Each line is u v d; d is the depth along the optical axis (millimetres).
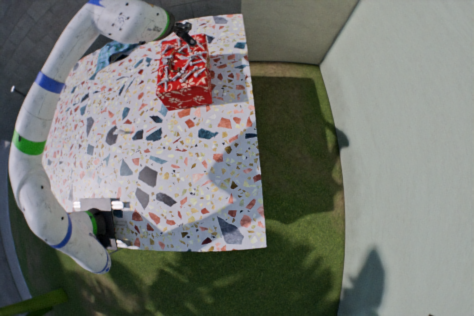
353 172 1380
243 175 763
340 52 1216
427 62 418
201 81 618
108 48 734
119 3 173
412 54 501
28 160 180
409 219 736
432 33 276
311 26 1105
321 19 1001
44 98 179
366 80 1007
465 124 291
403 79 652
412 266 632
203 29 834
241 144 774
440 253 433
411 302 525
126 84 786
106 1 156
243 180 761
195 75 605
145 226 725
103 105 770
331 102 1597
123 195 733
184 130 771
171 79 607
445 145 452
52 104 212
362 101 1120
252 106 793
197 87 630
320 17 980
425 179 618
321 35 1201
